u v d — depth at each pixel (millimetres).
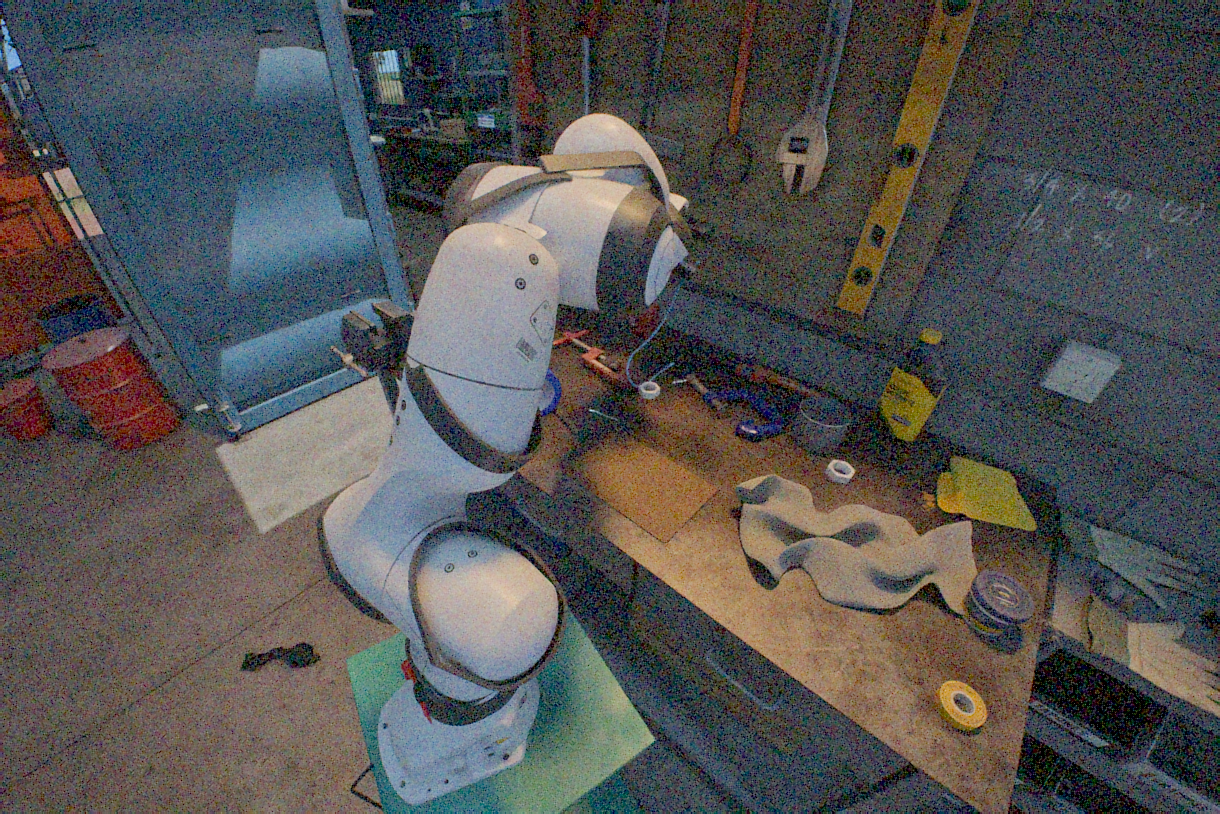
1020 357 793
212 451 2169
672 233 377
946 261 805
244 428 2252
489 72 3863
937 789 536
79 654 1369
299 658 1408
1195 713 559
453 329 302
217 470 2067
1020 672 572
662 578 688
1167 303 619
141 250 1644
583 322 1343
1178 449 683
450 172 5676
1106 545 769
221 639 1447
